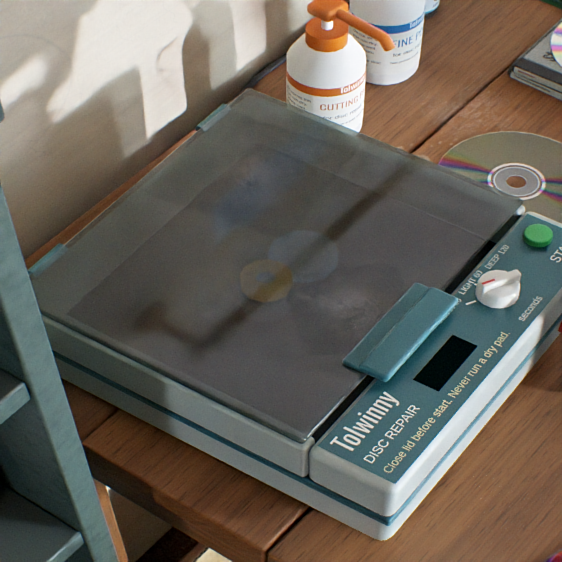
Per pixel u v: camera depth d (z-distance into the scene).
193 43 1.032
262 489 0.868
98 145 1.012
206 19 1.025
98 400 0.912
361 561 0.836
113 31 0.939
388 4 1.029
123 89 0.993
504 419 0.901
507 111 1.084
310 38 0.976
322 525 0.852
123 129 1.026
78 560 0.853
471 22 1.154
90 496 0.764
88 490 0.757
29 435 0.697
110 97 0.986
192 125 1.106
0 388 0.628
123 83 0.989
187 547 1.629
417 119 1.079
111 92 0.983
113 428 0.898
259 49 1.118
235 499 0.864
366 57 1.078
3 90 0.881
